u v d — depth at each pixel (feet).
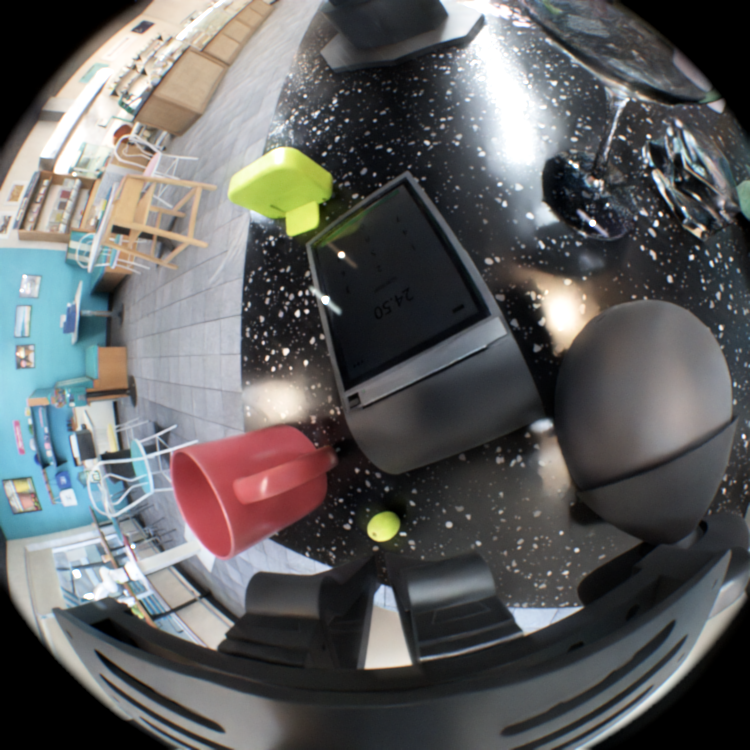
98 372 7.231
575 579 0.430
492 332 0.363
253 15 5.317
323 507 0.731
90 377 7.945
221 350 4.940
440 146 0.549
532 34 0.340
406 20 0.416
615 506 0.264
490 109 0.479
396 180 0.507
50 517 5.224
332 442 0.705
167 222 6.626
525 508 0.503
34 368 5.883
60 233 5.795
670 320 0.239
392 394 0.448
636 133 0.304
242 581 5.464
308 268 0.722
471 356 0.392
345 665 0.174
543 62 0.369
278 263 0.772
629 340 0.278
